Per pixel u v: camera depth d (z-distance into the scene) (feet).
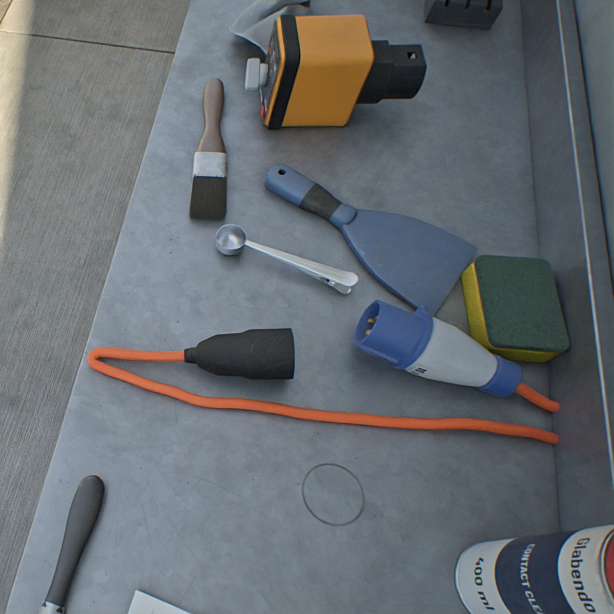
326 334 1.692
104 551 1.460
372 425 1.564
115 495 1.520
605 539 0.962
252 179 1.966
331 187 1.931
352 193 1.915
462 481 1.486
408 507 1.465
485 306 1.594
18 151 5.938
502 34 2.211
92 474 1.548
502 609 1.217
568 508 1.405
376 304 1.582
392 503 1.471
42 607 1.368
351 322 1.705
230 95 2.149
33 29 6.787
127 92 6.230
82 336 4.944
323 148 2.009
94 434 1.597
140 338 1.721
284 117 1.999
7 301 5.143
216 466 1.539
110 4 6.911
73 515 1.462
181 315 1.748
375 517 1.459
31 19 6.871
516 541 1.230
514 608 1.175
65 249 5.358
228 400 1.584
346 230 1.810
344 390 1.613
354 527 1.451
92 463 1.562
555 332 1.542
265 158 2.004
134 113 6.085
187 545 1.455
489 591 1.245
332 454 1.536
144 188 1.975
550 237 1.727
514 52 2.164
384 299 1.733
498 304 1.589
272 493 1.500
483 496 1.466
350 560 1.418
